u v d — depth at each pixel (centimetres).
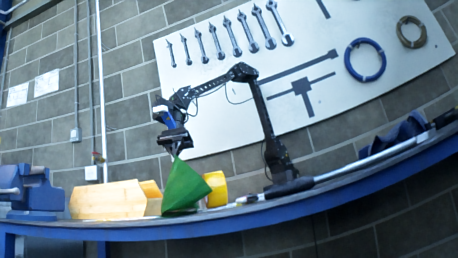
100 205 91.1
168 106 90.7
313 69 111.7
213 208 69.7
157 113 84.9
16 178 85.4
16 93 247.2
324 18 117.5
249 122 121.5
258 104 107.9
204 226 53.0
